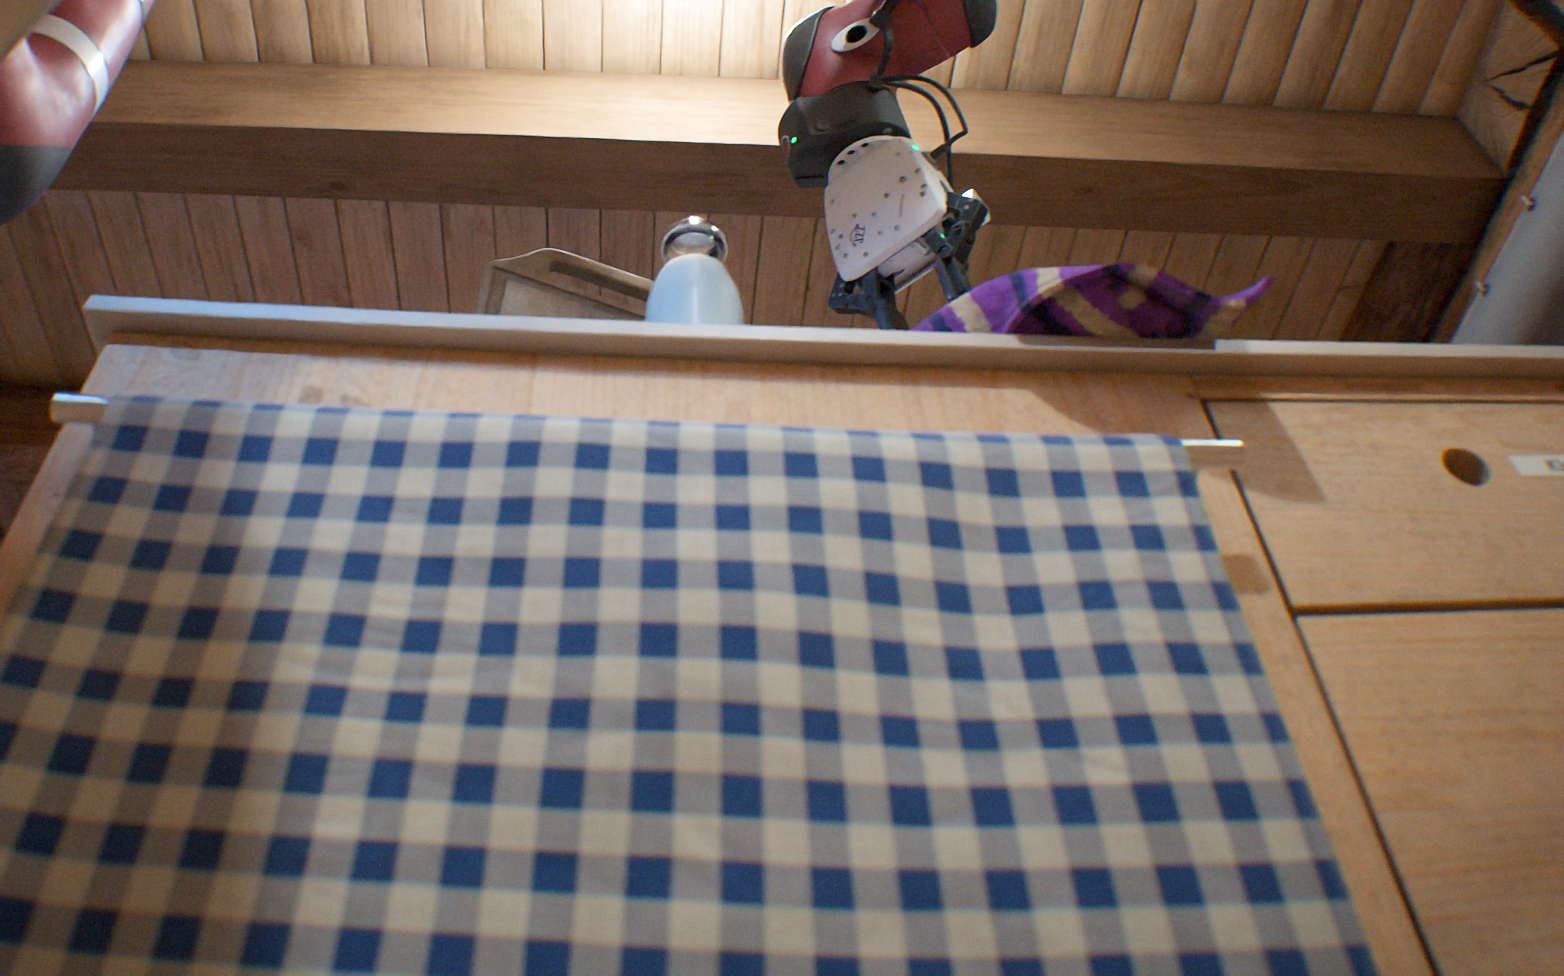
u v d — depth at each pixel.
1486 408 0.612
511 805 0.389
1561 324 1.722
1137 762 0.398
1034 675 0.433
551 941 0.352
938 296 2.274
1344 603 0.511
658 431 0.524
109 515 0.480
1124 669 0.429
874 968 0.346
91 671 0.424
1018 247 2.196
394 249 2.256
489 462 0.509
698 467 0.507
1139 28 1.918
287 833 0.375
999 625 0.453
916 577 0.467
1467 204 1.857
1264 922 0.350
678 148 1.859
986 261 2.218
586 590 0.457
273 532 0.478
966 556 0.478
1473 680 0.475
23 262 2.316
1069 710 0.418
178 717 0.410
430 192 1.928
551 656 0.435
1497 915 0.393
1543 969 0.377
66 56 0.926
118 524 0.477
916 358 0.636
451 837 0.379
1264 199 1.870
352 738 0.405
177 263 2.299
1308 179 1.843
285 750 0.399
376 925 0.353
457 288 2.308
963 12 1.013
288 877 0.363
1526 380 0.629
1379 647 0.491
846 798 0.392
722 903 0.362
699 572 0.461
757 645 0.435
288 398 0.610
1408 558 0.531
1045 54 1.956
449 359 0.637
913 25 1.020
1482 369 0.629
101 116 1.880
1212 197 1.872
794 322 2.326
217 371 0.624
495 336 0.637
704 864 0.372
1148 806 0.385
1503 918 0.392
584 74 2.005
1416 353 0.626
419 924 0.354
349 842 0.374
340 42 1.995
